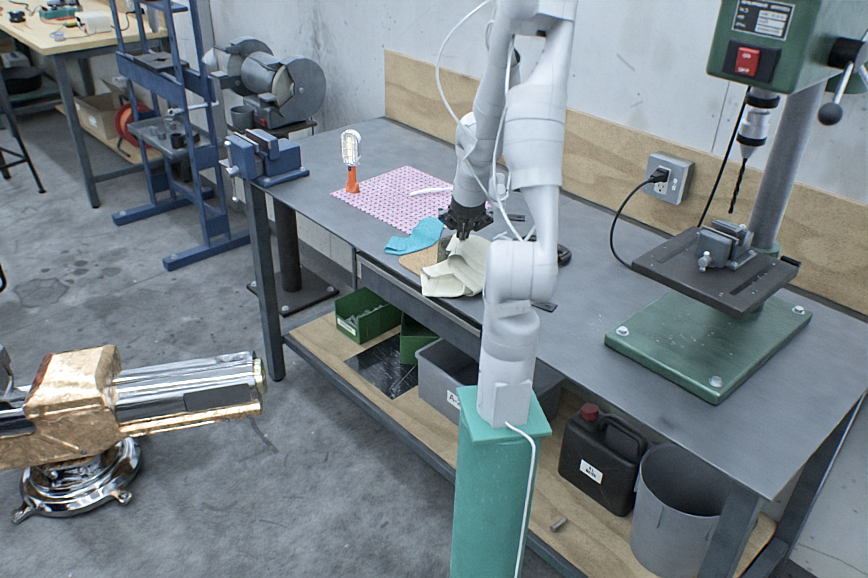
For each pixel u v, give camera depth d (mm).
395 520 2178
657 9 1707
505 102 1216
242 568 2022
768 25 1057
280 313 3062
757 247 1461
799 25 1026
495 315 1084
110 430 2111
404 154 2304
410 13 2342
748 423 1280
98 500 2152
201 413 2151
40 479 2167
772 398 1339
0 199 3948
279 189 2056
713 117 1700
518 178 1062
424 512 2206
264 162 2067
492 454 1209
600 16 1827
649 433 2225
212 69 3515
